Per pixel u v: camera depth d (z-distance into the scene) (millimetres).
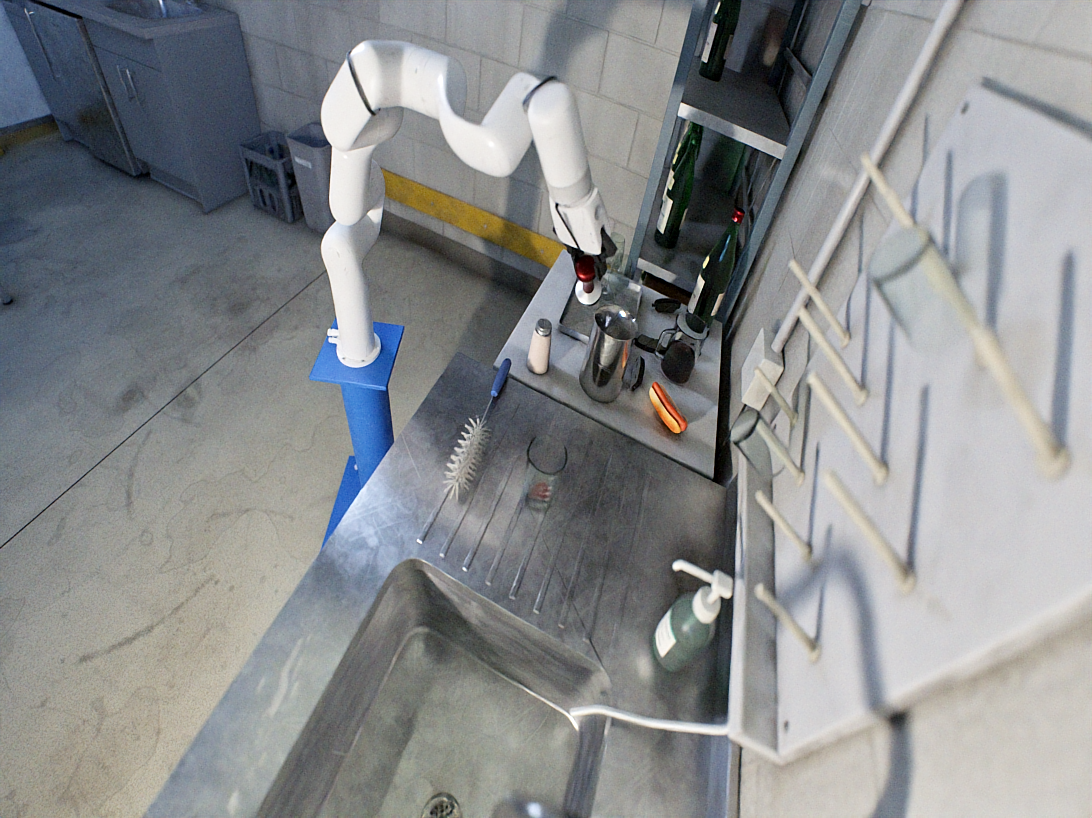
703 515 837
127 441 1635
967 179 393
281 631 576
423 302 2531
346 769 678
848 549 426
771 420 804
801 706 420
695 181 1939
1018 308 298
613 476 857
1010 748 235
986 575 266
